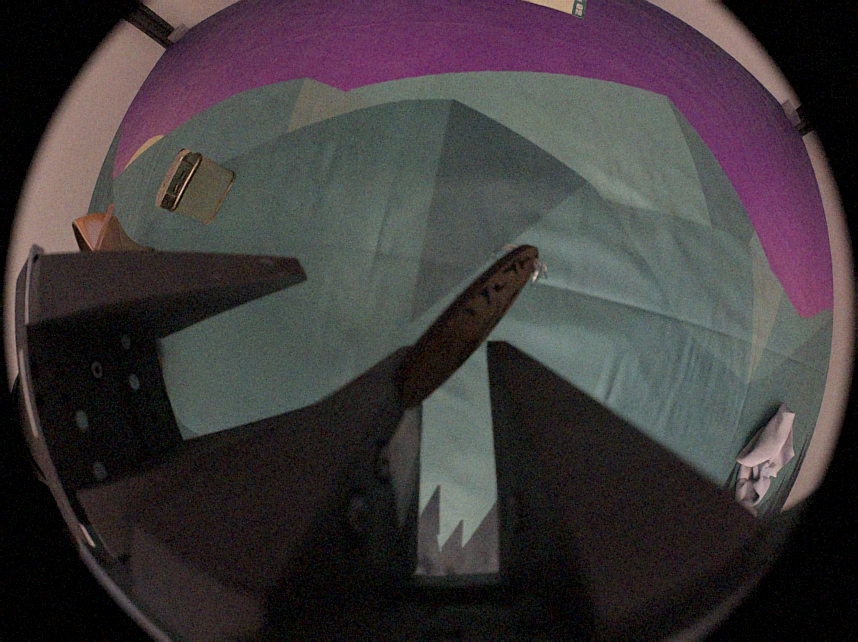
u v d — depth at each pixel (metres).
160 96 0.270
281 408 0.223
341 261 0.217
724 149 0.171
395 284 0.212
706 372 0.180
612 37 0.186
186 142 0.247
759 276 0.168
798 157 0.132
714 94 0.167
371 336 0.214
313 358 0.219
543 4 0.193
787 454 0.120
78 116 0.148
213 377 0.233
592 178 0.194
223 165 0.235
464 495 0.205
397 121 0.213
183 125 0.250
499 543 0.064
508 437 0.056
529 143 0.200
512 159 0.202
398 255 0.212
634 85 0.186
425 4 0.211
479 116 0.205
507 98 0.202
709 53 0.159
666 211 0.186
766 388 0.164
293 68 0.228
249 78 0.236
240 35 0.246
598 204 0.194
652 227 0.188
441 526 0.207
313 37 0.227
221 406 0.232
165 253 0.062
